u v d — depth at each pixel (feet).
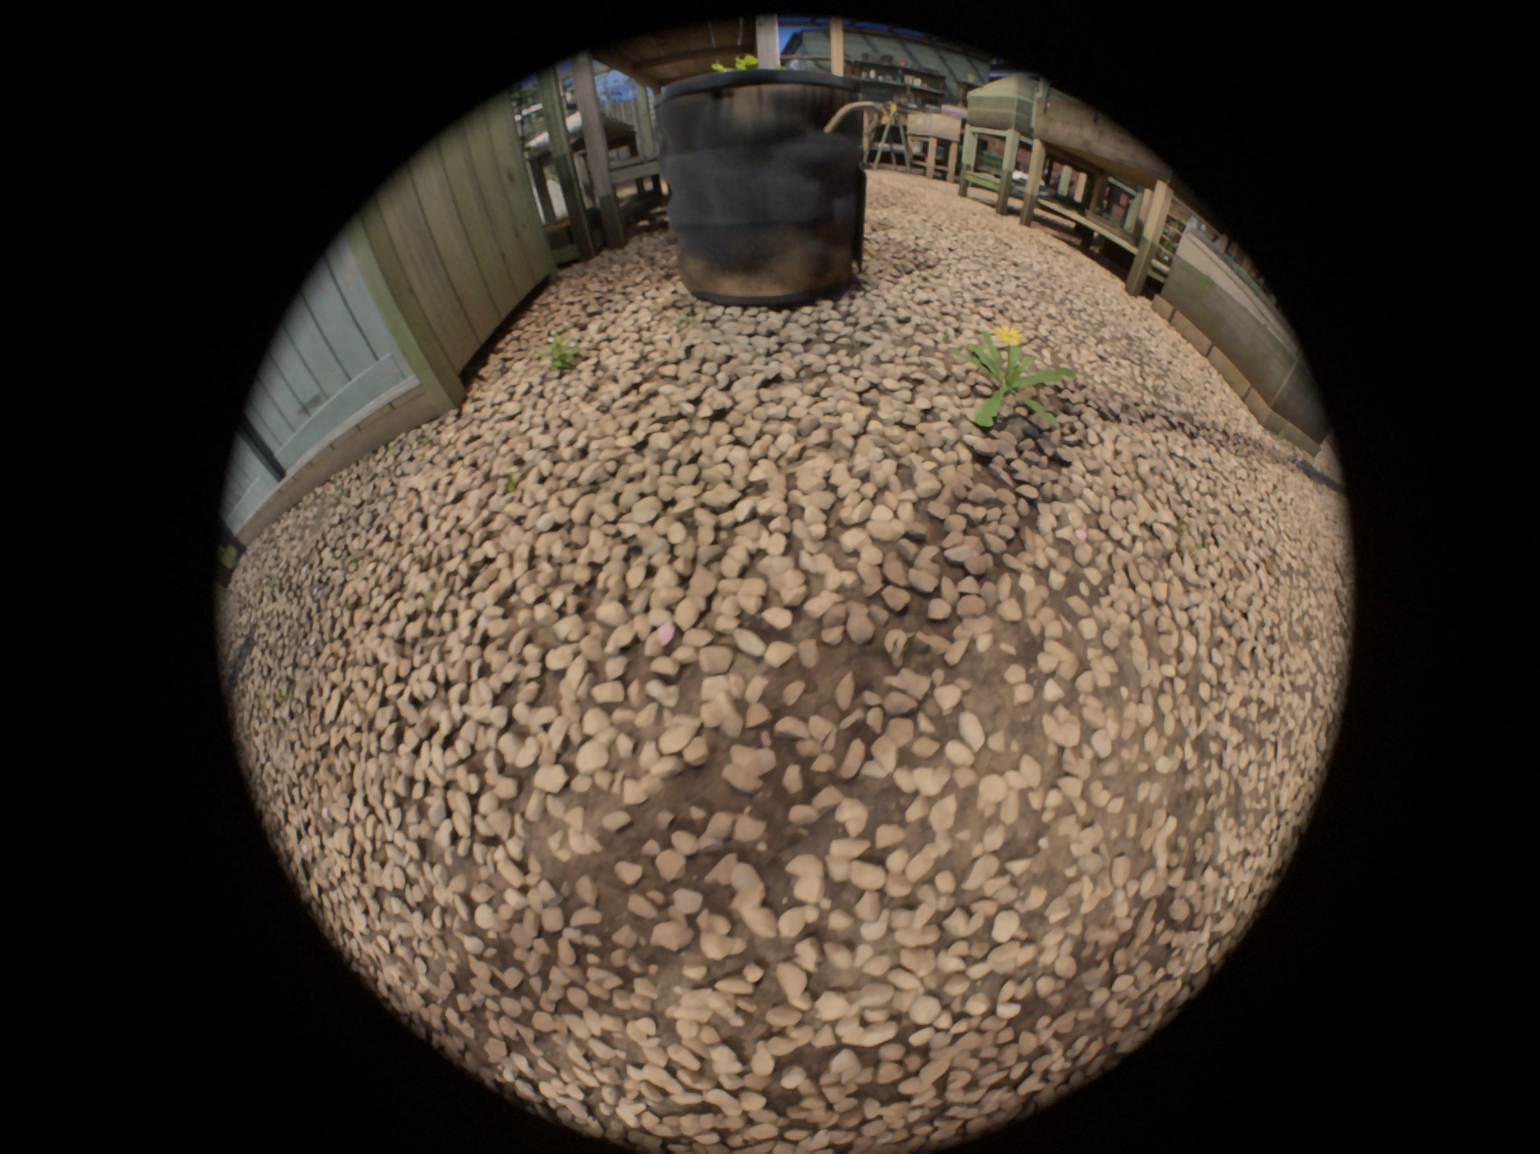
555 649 0.937
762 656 0.934
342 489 1.420
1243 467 1.311
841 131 0.948
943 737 0.814
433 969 0.472
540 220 1.892
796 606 0.996
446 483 1.273
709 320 1.687
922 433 1.253
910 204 3.693
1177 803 0.648
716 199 1.178
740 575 1.046
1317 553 0.968
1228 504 1.128
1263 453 1.426
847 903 0.667
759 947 0.627
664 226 3.126
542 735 0.833
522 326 1.984
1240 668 0.804
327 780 0.688
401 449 1.501
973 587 0.958
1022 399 1.362
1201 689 0.777
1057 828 0.683
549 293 2.301
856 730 0.835
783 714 0.863
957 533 1.037
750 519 1.127
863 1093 0.411
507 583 1.037
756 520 1.119
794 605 0.998
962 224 3.153
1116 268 3.461
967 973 0.557
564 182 1.850
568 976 0.548
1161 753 0.714
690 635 0.935
